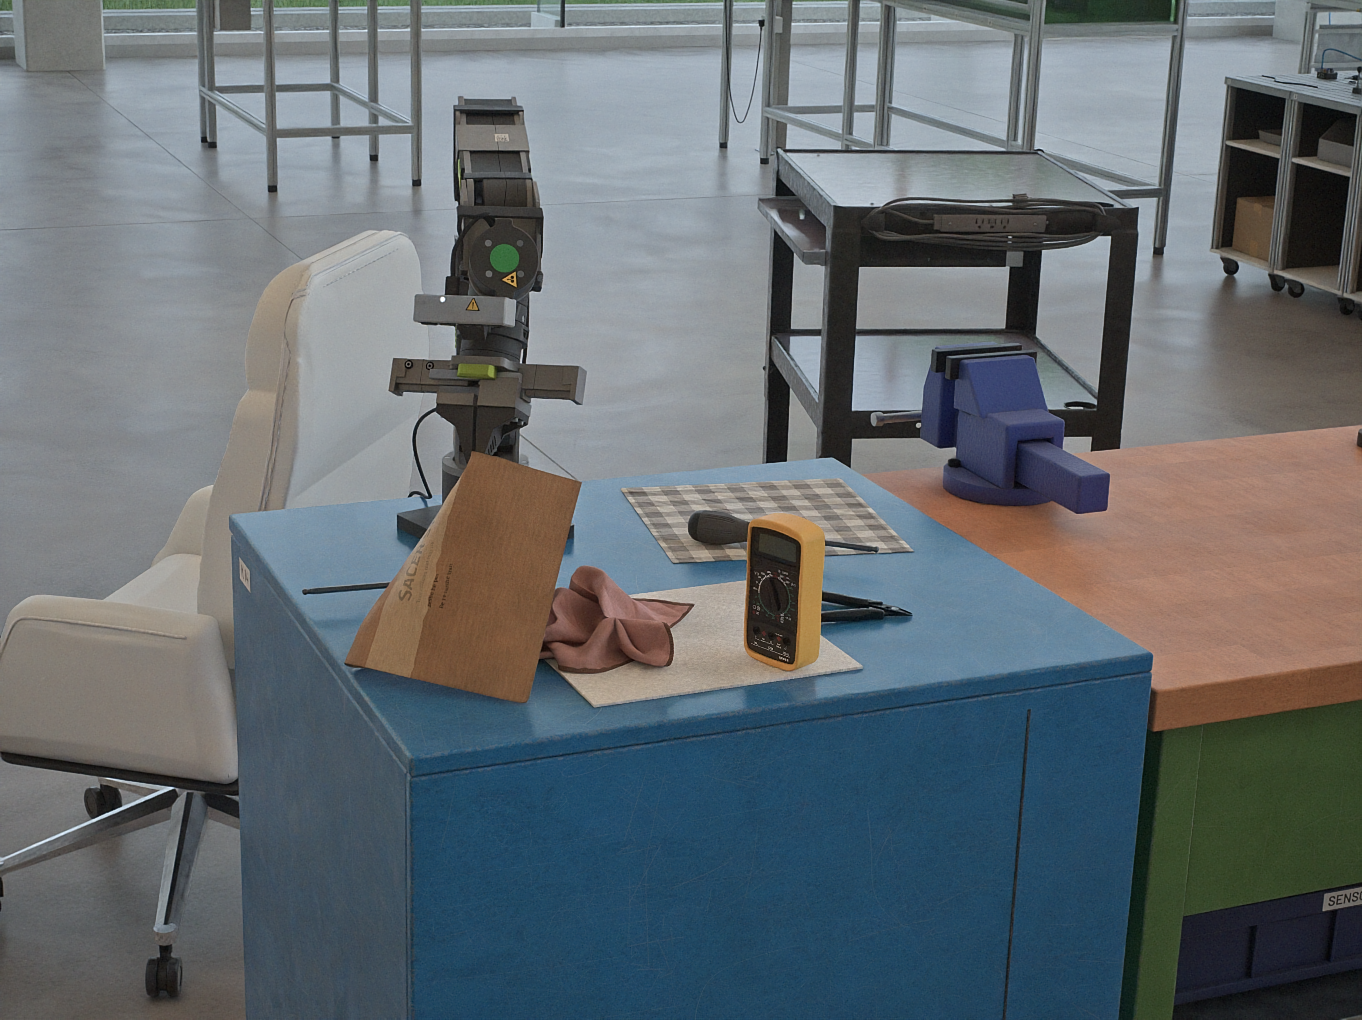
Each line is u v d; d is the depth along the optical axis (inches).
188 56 559.49
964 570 97.55
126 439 250.47
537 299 320.96
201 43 433.04
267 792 99.57
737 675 85.27
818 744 84.12
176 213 371.91
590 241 360.52
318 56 567.01
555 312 313.79
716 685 84.29
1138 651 89.15
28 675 135.12
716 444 255.52
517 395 83.63
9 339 290.61
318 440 132.12
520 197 84.91
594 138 458.08
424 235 361.06
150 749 134.45
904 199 164.26
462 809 79.13
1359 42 435.62
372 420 140.55
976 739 86.87
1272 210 339.19
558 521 83.29
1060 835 89.83
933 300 327.96
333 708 87.10
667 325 308.56
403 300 142.71
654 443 255.16
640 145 451.52
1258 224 342.67
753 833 84.15
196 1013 137.59
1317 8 427.76
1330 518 112.50
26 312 304.57
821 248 168.85
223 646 134.13
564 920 82.06
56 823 161.16
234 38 563.76
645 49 600.99
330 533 99.64
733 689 84.26
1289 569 105.05
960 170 182.00
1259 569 104.92
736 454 252.07
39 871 154.25
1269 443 124.86
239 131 452.97
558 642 86.49
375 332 138.63
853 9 396.11
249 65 547.12
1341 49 434.48
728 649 87.74
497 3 725.28
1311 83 337.20
